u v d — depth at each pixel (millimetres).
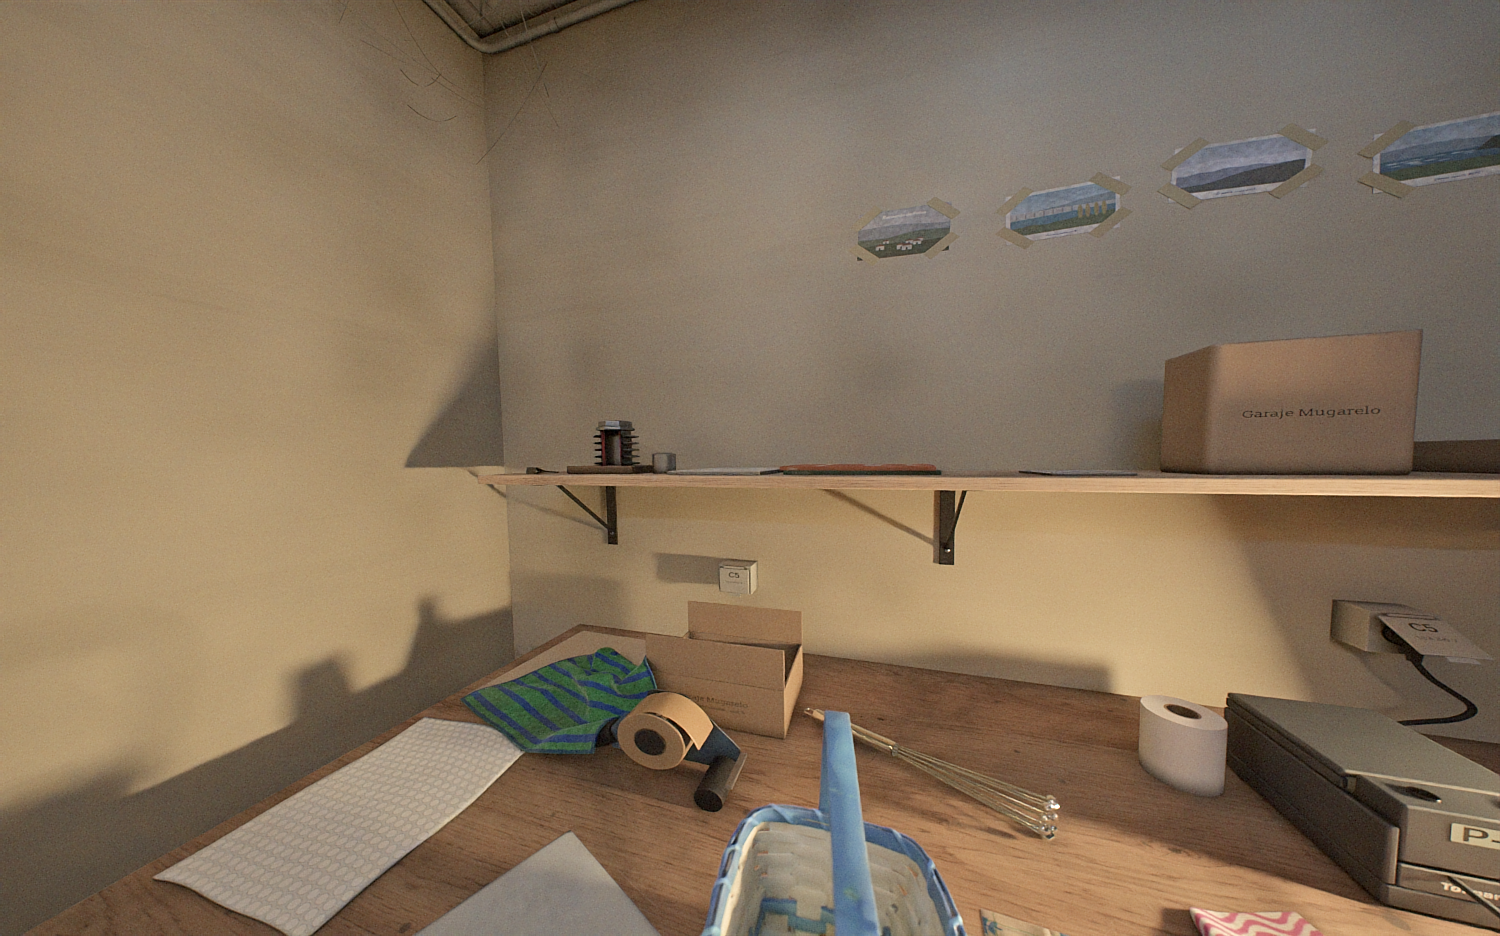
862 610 818
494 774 529
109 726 519
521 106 974
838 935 191
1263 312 616
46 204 478
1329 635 617
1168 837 436
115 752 523
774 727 593
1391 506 589
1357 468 468
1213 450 505
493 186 1013
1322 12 577
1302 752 437
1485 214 545
